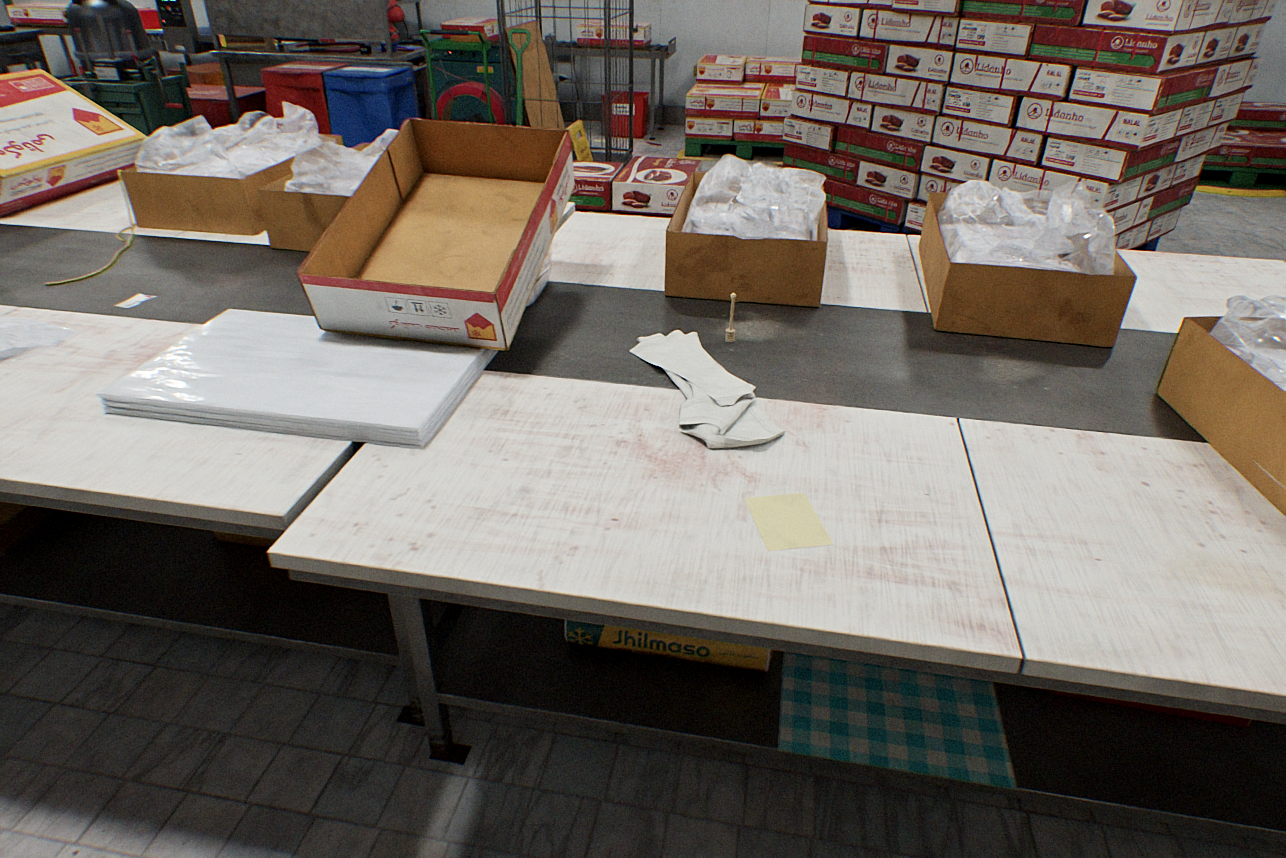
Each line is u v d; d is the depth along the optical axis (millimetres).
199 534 2174
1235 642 1035
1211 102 4050
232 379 1508
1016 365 1701
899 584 1119
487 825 1712
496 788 1786
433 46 5463
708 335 1807
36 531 2174
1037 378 1652
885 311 1937
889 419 1503
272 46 5703
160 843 1668
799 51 7494
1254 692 971
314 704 1973
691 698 1731
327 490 1288
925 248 2163
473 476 1327
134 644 2129
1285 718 1007
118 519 2224
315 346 1632
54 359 1662
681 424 1470
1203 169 6167
